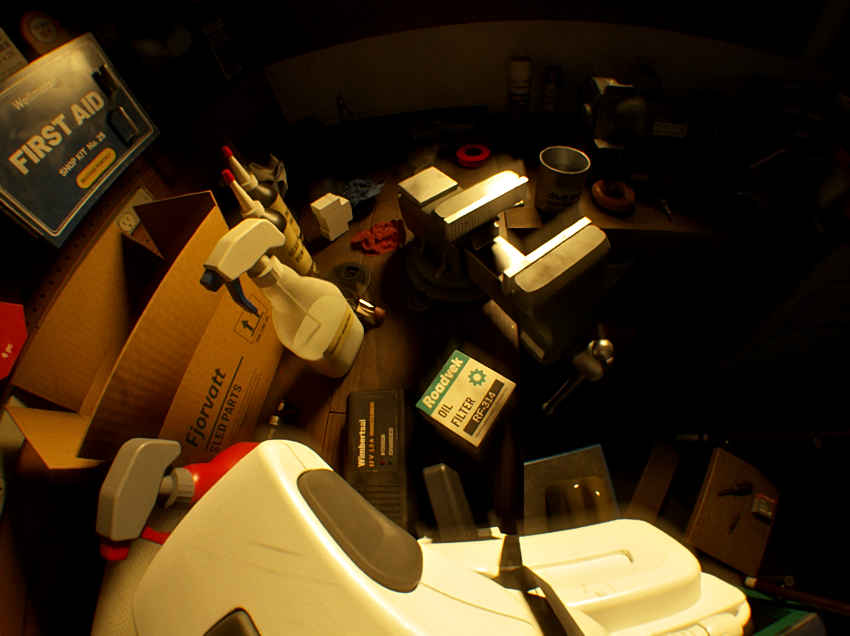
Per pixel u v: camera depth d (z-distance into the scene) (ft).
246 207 1.310
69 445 0.698
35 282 0.955
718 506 1.850
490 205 1.132
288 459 0.185
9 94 0.563
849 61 1.239
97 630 0.653
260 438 1.423
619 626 0.212
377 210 2.171
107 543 0.415
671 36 1.863
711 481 1.975
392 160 2.511
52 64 0.690
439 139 2.591
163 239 1.348
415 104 2.948
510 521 1.081
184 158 1.674
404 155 2.525
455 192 1.463
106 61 0.933
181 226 1.245
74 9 0.737
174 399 0.982
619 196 1.988
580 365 1.083
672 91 2.308
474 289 1.599
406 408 1.234
